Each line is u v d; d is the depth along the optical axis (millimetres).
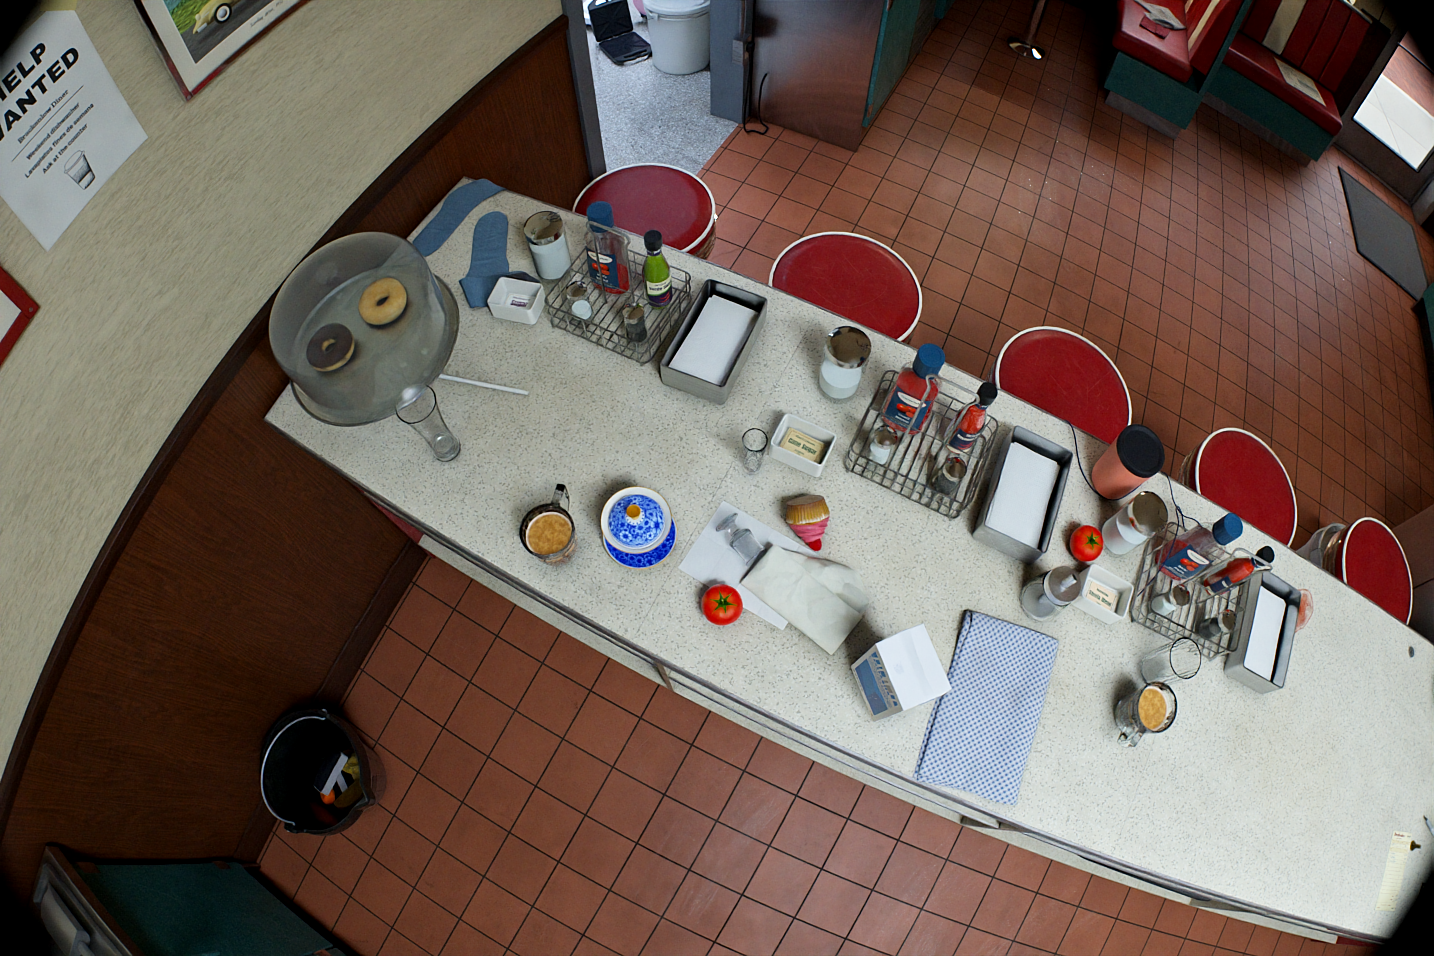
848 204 2579
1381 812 834
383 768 1747
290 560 1447
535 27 1383
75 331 727
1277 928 1356
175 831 1254
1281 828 858
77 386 764
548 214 1199
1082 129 2854
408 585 1987
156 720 1135
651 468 1142
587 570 1074
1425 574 1553
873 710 960
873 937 1592
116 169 680
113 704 1001
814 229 2523
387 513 1697
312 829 1442
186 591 1146
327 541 1560
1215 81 2889
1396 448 2177
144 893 1007
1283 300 2477
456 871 1659
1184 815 891
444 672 1888
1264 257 2580
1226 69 2781
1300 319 2438
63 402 746
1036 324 2364
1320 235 2691
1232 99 2907
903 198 2600
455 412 1184
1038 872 1641
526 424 1174
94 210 676
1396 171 2877
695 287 1286
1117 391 1489
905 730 974
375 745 1795
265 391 1186
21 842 759
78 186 631
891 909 1623
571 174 1856
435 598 1975
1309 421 2222
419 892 1627
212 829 1403
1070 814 909
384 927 1574
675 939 1599
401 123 1191
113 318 789
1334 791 871
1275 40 2632
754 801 1756
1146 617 994
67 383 743
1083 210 2617
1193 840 871
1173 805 900
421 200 1365
